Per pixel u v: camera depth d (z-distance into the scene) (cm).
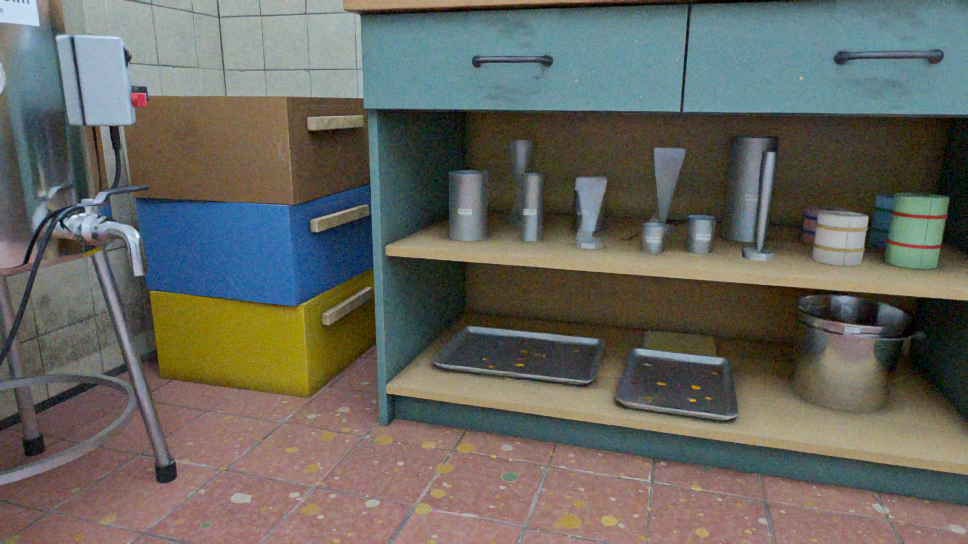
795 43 101.8
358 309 179.5
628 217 170.9
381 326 137.5
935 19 96.0
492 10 113.8
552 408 130.8
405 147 140.8
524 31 113.0
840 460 121.0
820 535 108.1
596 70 111.2
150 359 179.9
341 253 168.0
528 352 159.2
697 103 107.9
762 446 124.5
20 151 87.5
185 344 162.5
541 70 113.8
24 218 89.0
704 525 110.4
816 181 156.6
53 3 90.4
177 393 158.8
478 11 114.5
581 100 113.1
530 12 112.0
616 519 111.9
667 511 114.1
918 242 117.5
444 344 164.6
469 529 108.9
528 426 137.8
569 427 135.1
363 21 120.8
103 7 156.7
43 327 148.1
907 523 111.6
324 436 138.9
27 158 88.4
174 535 106.9
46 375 126.0
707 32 105.0
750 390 139.4
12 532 107.3
